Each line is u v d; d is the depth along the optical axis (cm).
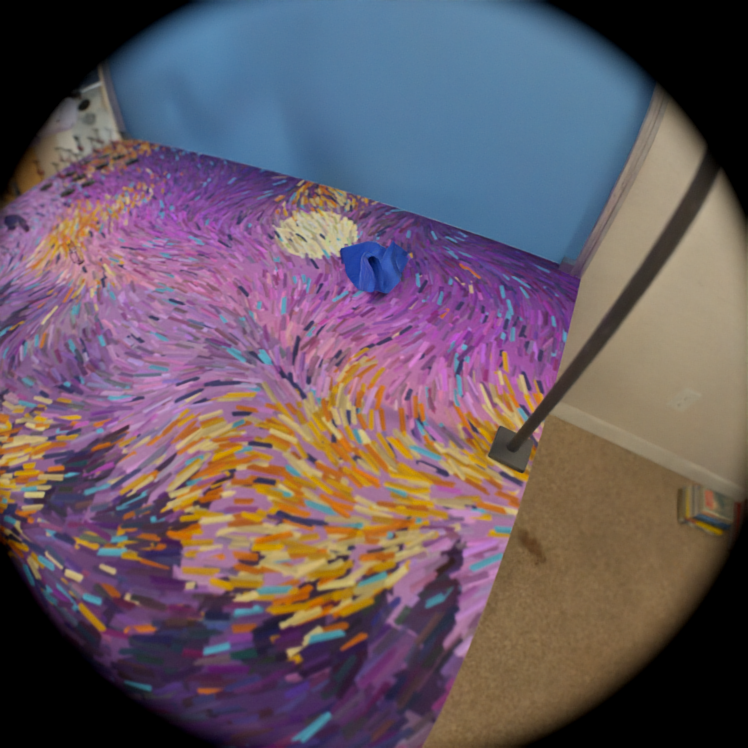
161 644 38.1
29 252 86.1
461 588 44.1
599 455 144.6
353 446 55.8
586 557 119.3
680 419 123.5
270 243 88.7
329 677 37.5
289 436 56.4
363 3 67.3
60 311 71.9
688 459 133.4
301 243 89.1
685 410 119.8
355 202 103.1
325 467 53.6
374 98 82.8
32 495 47.5
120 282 78.1
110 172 116.2
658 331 106.8
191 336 68.6
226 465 53.0
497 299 78.9
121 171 116.3
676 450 133.9
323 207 100.6
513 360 68.1
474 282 82.2
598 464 142.0
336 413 59.4
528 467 54.7
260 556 45.5
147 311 72.5
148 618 39.7
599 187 71.8
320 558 45.8
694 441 126.1
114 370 62.8
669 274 93.7
